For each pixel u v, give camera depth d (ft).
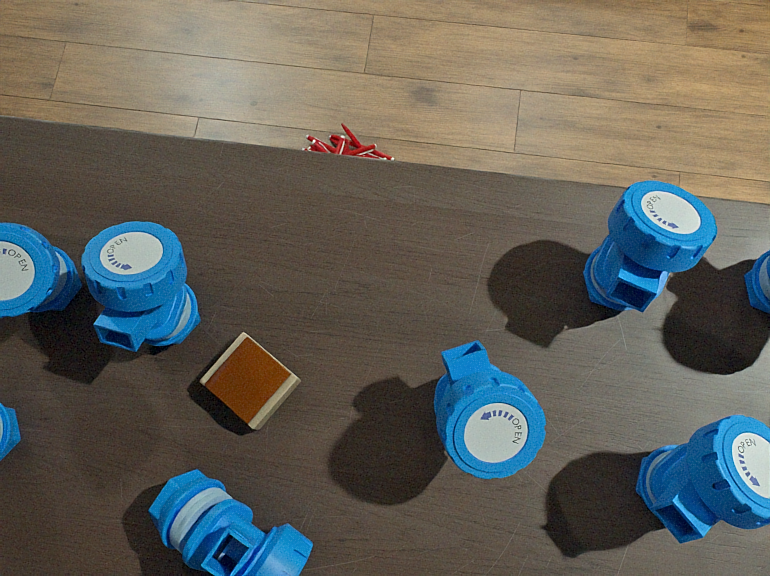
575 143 4.502
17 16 4.932
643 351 1.357
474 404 1.062
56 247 1.408
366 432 1.343
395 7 4.812
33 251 1.195
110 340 1.221
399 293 1.408
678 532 1.102
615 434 1.321
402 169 1.475
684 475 1.128
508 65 4.663
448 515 1.298
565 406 1.338
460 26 4.752
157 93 4.729
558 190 1.447
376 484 1.318
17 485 1.348
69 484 1.344
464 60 4.687
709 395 1.331
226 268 1.438
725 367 1.343
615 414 1.330
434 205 1.451
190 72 4.758
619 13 4.722
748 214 1.416
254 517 1.313
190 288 1.431
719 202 1.425
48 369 1.402
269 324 1.404
